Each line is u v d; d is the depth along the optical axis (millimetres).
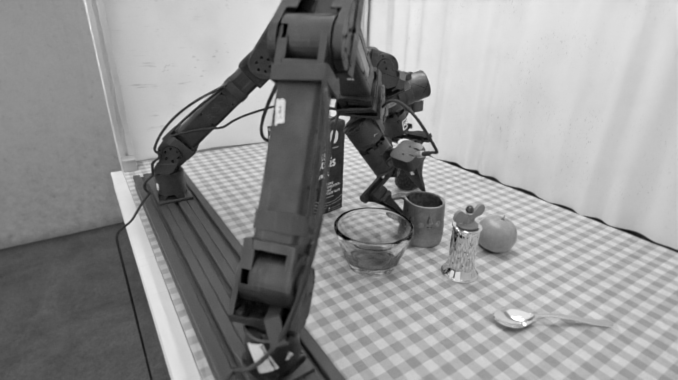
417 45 1262
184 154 819
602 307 622
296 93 416
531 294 649
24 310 1896
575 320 579
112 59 1046
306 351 488
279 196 414
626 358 528
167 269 699
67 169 2416
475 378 496
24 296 1989
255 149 1336
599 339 559
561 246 789
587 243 801
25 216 2385
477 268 715
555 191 963
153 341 1727
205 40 1213
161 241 710
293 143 413
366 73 592
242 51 1270
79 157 2428
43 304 1937
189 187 935
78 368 1590
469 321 589
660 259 750
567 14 871
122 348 1688
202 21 1189
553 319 595
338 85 454
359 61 544
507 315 596
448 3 1122
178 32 1163
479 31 1063
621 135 829
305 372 445
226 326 516
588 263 735
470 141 1159
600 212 898
